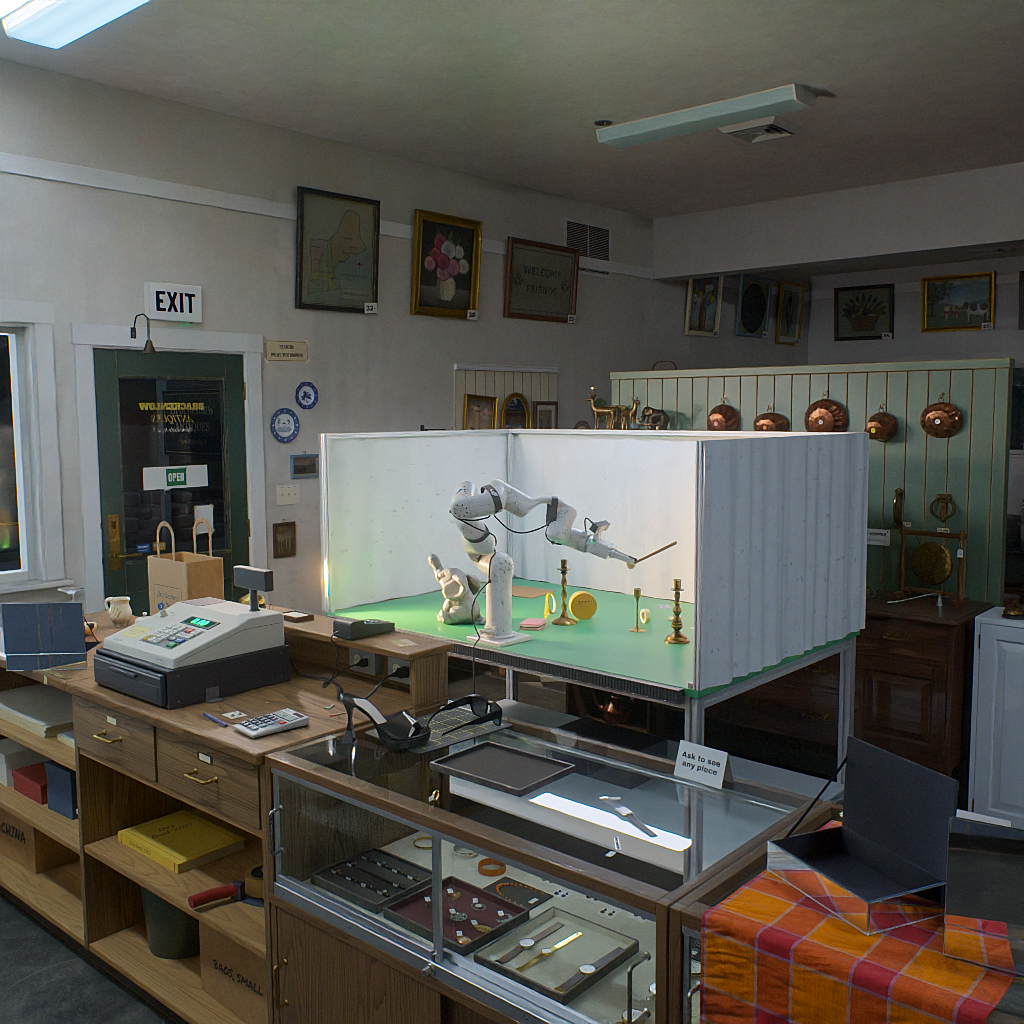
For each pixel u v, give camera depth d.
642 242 8.429
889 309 10.196
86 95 4.876
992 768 3.888
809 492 3.520
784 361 10.464
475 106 5.340
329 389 6.079
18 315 4.678
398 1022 2.096
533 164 6.611
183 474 5.403
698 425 5.030
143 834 3.018
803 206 7.638
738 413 4.879
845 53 4.576
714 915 1.566
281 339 5.800
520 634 3.774
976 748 3.914
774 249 7.820
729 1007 1.546
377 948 2.117
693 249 8.288
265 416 5.750
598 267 7.969
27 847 3.530
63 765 3.300
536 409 7.463
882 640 4.043
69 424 4.910
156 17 4.109
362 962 2.161
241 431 5.642
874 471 4.461
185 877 2.804
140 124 5.089
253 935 2.491
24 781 3.449
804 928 1.530
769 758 4.911
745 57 4.620
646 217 8.451
